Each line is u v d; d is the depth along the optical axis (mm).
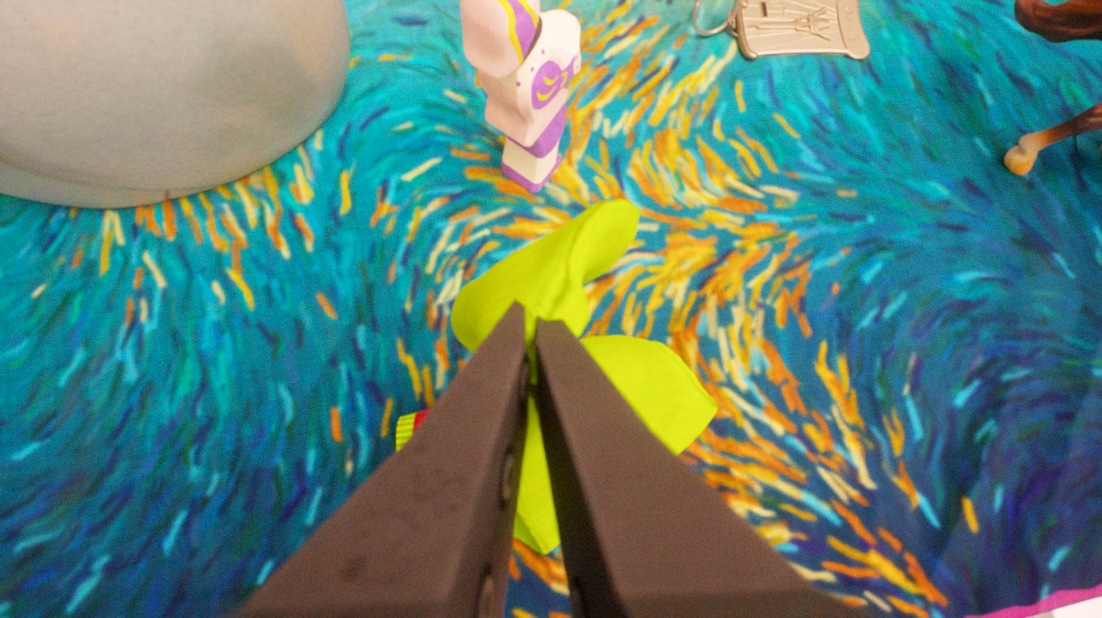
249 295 263
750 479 245
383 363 256
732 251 268
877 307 262
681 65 289
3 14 162
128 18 177
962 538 240
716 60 290
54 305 262
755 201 273
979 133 281
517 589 236
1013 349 258
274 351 257
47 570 237
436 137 281
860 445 248
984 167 277
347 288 264
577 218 100
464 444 62
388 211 272
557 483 77
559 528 81
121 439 249
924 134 281
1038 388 254
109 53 181
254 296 263
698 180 276
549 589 236
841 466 247
